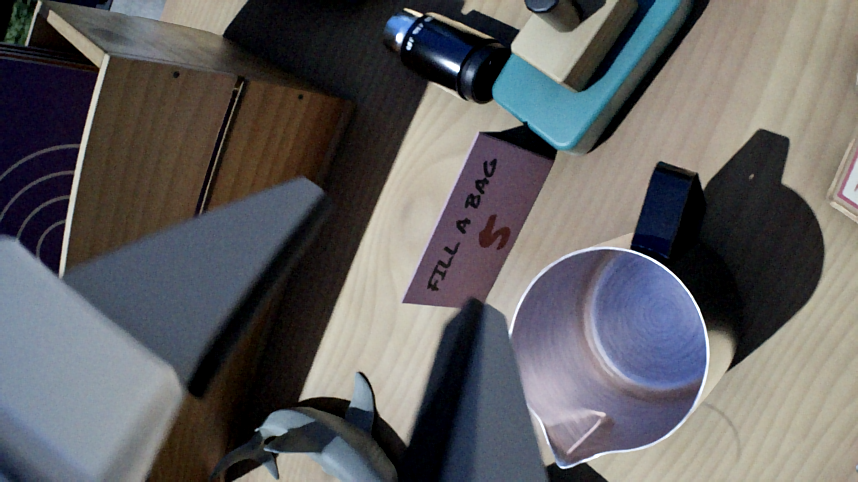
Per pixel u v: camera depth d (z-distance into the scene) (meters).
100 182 0.270
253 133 0.339
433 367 0.069
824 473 0.236
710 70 0.266
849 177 0.203
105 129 0.257
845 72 0.223
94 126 0.251
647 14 0.256
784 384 0.252
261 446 0.456
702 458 0.277
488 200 0.308
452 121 0.355
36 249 0.394
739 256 0.265
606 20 0.244
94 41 0.253
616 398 0.279
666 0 0.250
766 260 0.256
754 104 0.254
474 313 0.071
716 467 0.272
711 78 0.266
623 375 0.300
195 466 0.464
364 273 0.400
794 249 0.248
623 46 0.265
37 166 0.363
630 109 0.293
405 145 0.376
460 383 0.062
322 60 0.414
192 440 0.443
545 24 0.258
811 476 0.240
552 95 0.288
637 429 0.231
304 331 0.436
